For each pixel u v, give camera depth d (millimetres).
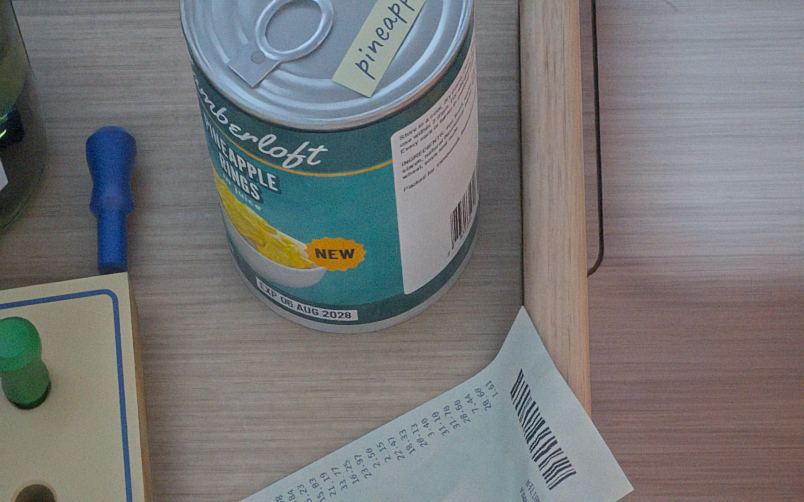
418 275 730
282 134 655
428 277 735
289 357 744
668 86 1642
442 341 744
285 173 672
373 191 679
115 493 698
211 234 766
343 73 658
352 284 721
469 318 747
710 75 1645
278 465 726
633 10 1674
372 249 706
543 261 730
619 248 1584
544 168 746
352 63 660
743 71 1645
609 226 1592
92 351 721
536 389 710
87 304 729
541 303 724
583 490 688
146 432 730
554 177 744
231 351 746
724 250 1579
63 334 724
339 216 688
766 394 1528
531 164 749
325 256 707
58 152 784
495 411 729
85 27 807
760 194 1598
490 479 719
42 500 711
